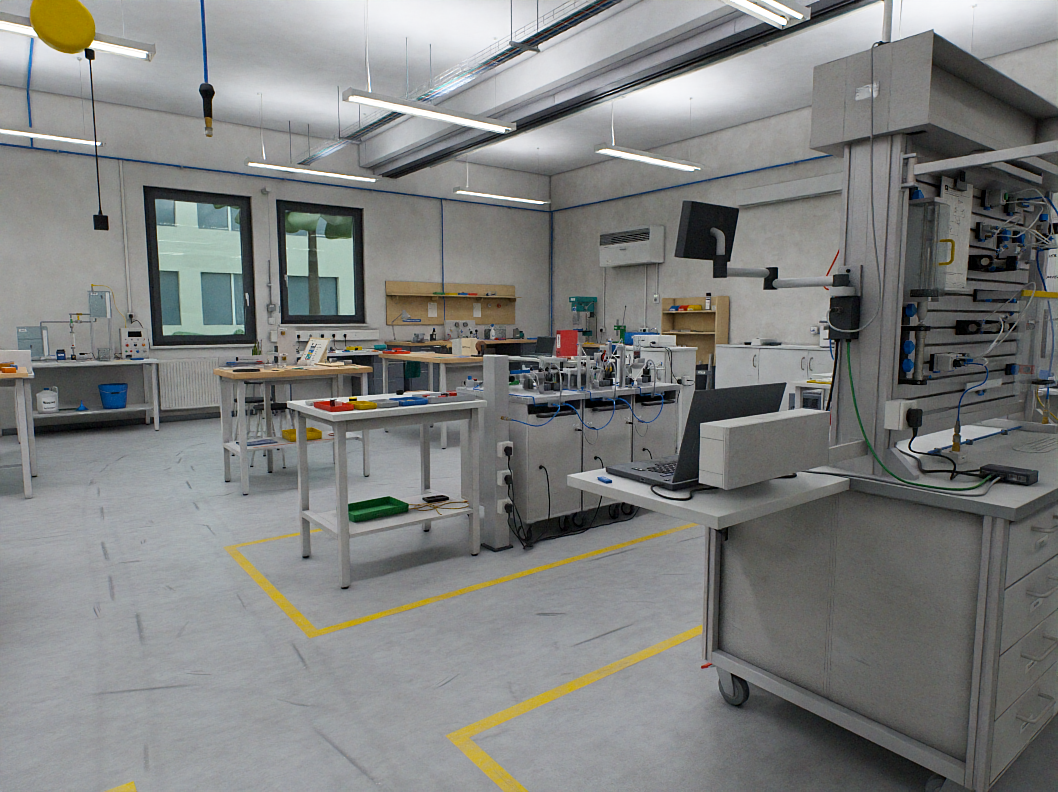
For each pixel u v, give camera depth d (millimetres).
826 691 1840
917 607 1636
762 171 8097
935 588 1601
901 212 1665
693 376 6136
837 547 1788
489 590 2996
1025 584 1571
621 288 10078
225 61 6238
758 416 1530
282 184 8599
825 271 7558
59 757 1856
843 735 1946
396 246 9630
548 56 5955
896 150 1643
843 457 1670
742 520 1427
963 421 2149
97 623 2678
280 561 3363
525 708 2084
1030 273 2444
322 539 3700
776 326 8085
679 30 4893
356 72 6522
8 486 4903
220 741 1925
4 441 6741
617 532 3810
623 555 3437
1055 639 1670
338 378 5467
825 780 1756
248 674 2289
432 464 5619
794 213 7807
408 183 9661
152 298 7882
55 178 7172
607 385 3836
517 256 10940
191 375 8017
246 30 5573
